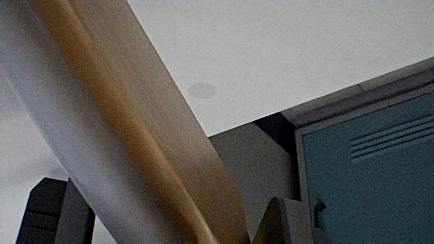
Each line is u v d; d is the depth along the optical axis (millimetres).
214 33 302
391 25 299
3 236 169
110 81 117
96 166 113
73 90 116
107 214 116
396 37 307
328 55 318
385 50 315
